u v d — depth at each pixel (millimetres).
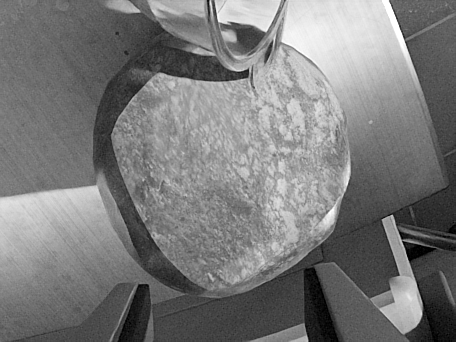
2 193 309
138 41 260
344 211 274
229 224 201
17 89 282
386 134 253
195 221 201
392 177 261
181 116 208
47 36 268
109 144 207
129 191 202
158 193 202
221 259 198
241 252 199
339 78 248
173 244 199
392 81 243
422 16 989
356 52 241
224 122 209
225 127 208
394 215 1165
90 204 300
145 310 95
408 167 257
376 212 270
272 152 207
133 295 97
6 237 321
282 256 201
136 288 100
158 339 439
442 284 487
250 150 207
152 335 99
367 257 383
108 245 309
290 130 209
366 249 390
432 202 1134
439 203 1131
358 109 251
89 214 303
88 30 263
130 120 207
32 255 323
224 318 419
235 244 199
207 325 423
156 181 203
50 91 278
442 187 257
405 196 263
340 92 250
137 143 206
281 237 201
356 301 74
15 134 292
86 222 306
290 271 418
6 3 265
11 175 303
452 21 978
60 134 287
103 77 270
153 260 200
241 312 414
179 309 454
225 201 202
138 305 92
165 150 206
